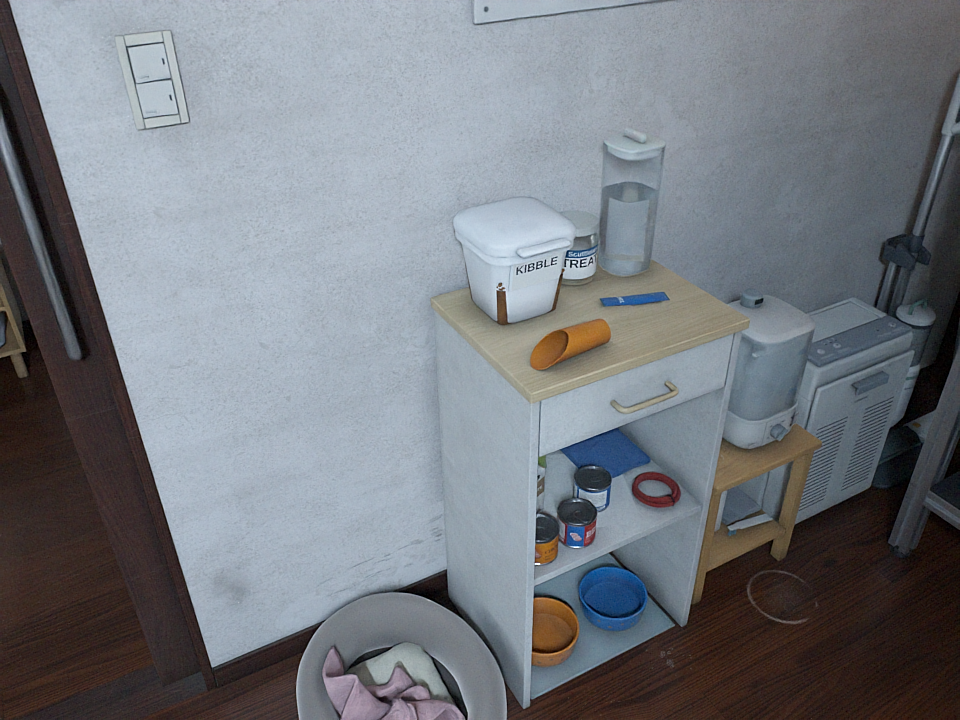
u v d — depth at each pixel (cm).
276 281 131.7
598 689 167.1
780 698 164.9
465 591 175.5
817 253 198.2
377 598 168.4
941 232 220.6
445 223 142.1
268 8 111.6
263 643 169.7
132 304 122.0
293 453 149.9
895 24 173.2
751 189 175.9
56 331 122.9
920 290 229.7
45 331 122.1
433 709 151.3
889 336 184.9
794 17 158.5
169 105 110.3
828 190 188.8
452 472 161.8
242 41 112.0
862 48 171.8
